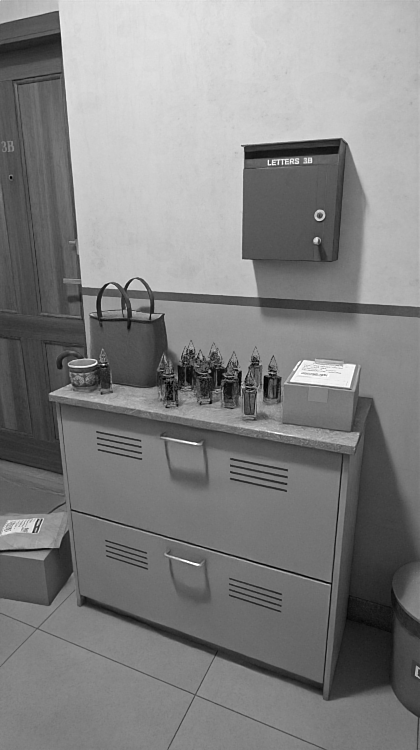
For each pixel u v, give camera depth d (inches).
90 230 66.46
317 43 49.22
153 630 64.52
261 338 60.49
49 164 84.67
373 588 63.67
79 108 62.10
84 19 58.59
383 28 46.60
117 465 58.12
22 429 106.18
